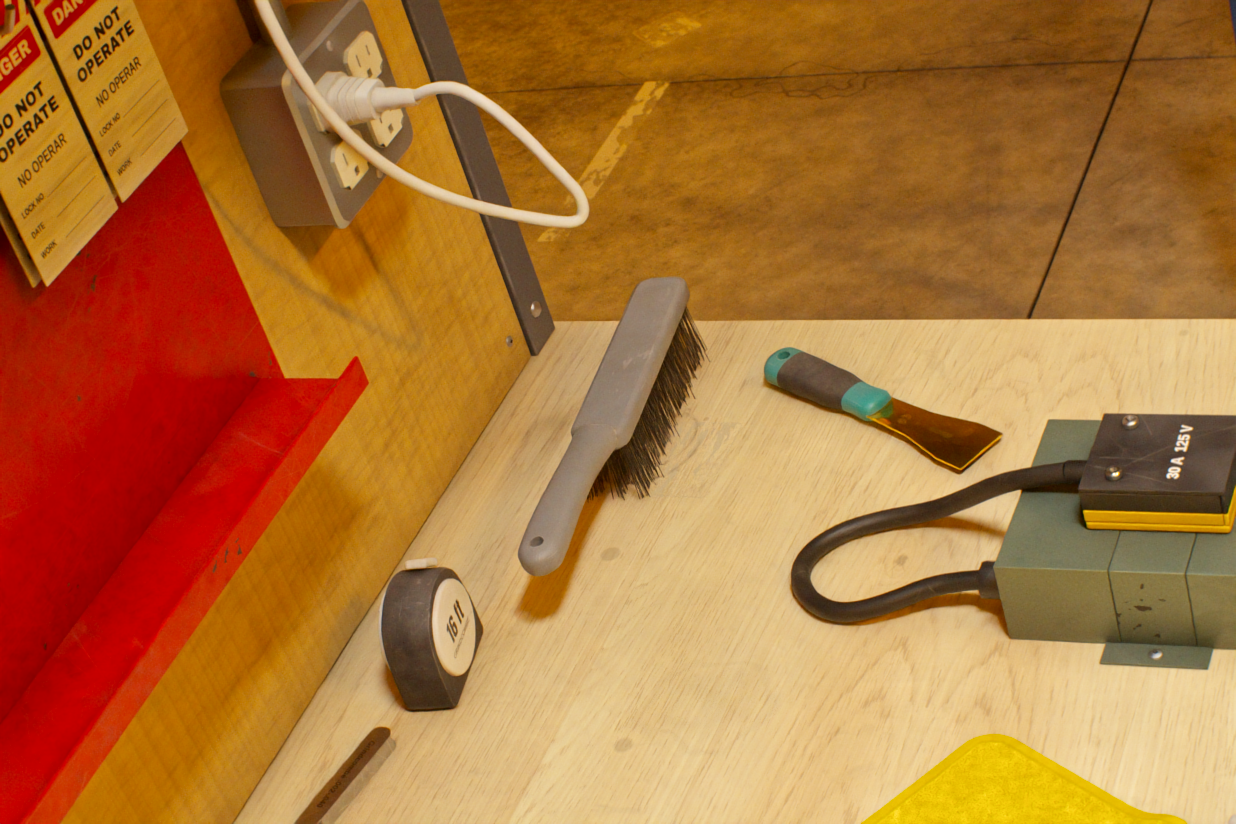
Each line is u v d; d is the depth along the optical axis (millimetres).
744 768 1264
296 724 1397
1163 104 3435
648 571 1424
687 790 1262
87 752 1099
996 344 1513
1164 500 1224
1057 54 3640
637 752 1297
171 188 1271
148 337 1255
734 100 3805
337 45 1336
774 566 1394
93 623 1199
